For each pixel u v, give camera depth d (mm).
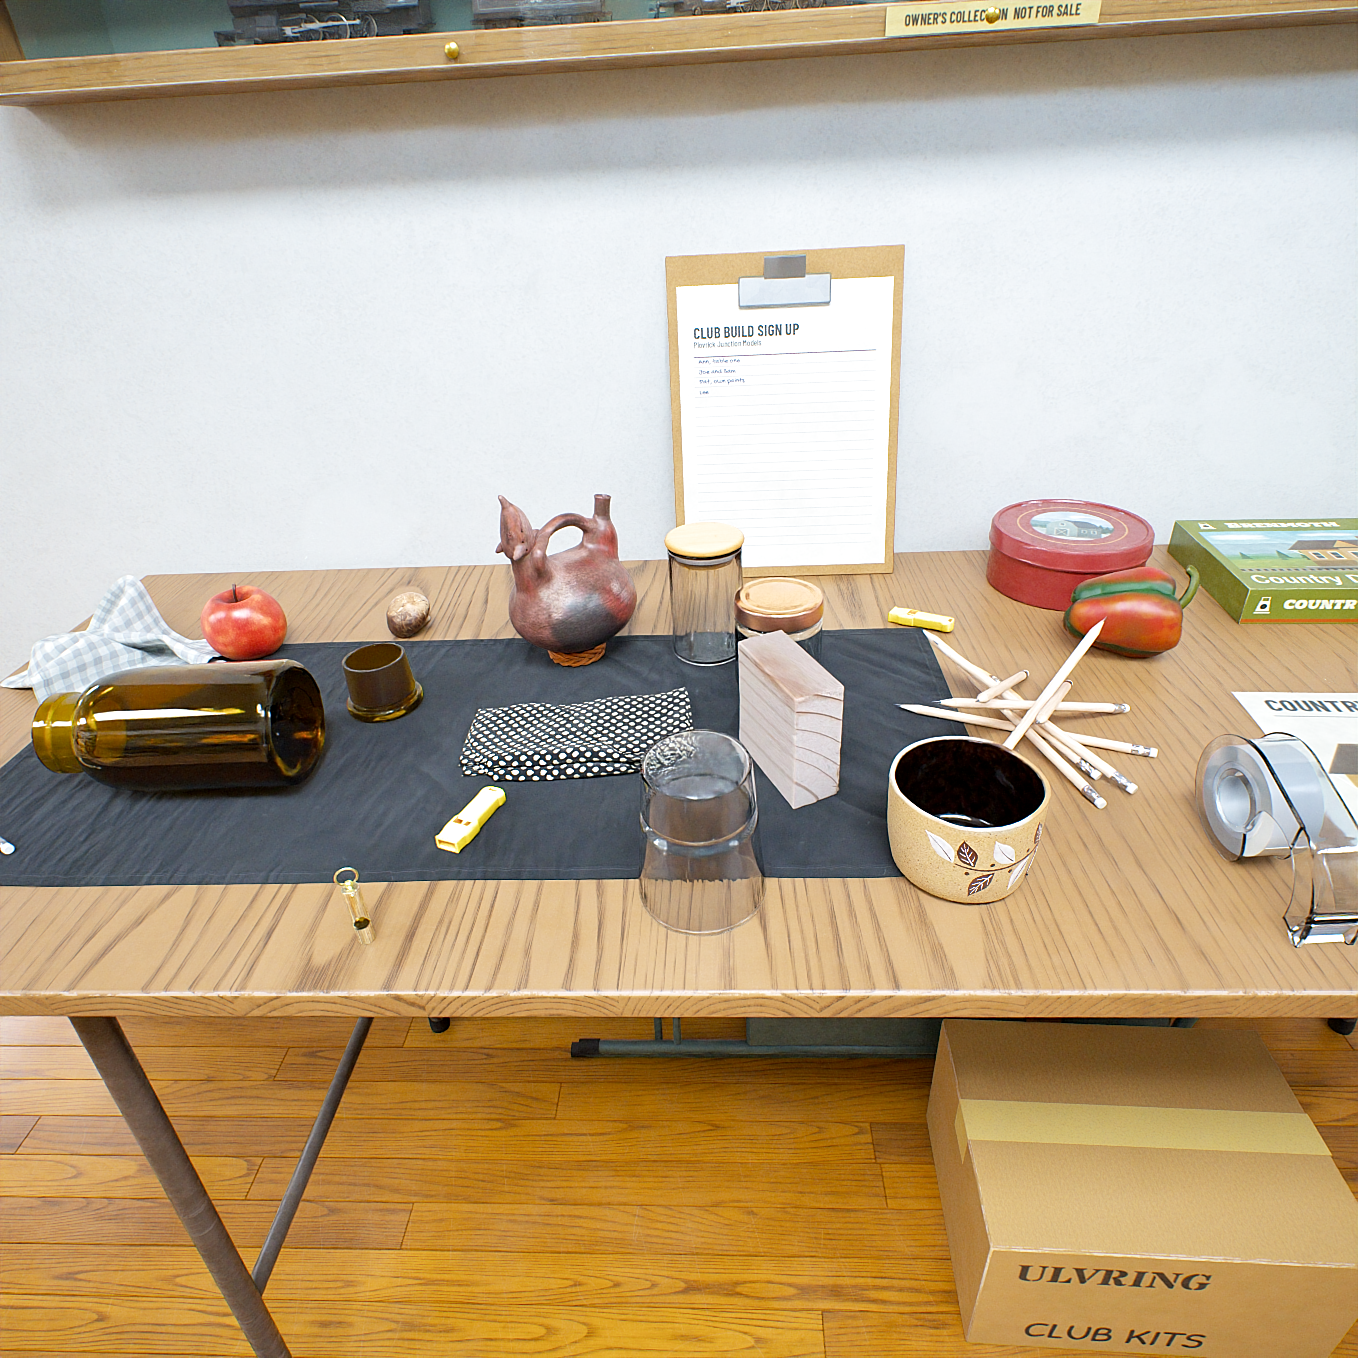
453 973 489
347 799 629
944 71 753
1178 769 614
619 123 782
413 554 1011
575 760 633
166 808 631
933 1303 998
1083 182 792
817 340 850
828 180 799
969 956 482
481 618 875
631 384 901
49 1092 1289
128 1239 1102
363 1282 1046
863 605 858
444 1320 1007
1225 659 738
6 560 1035
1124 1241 855
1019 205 803
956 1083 1011
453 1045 1324
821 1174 1130
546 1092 1249
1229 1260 839
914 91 761
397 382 909
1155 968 469
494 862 564
